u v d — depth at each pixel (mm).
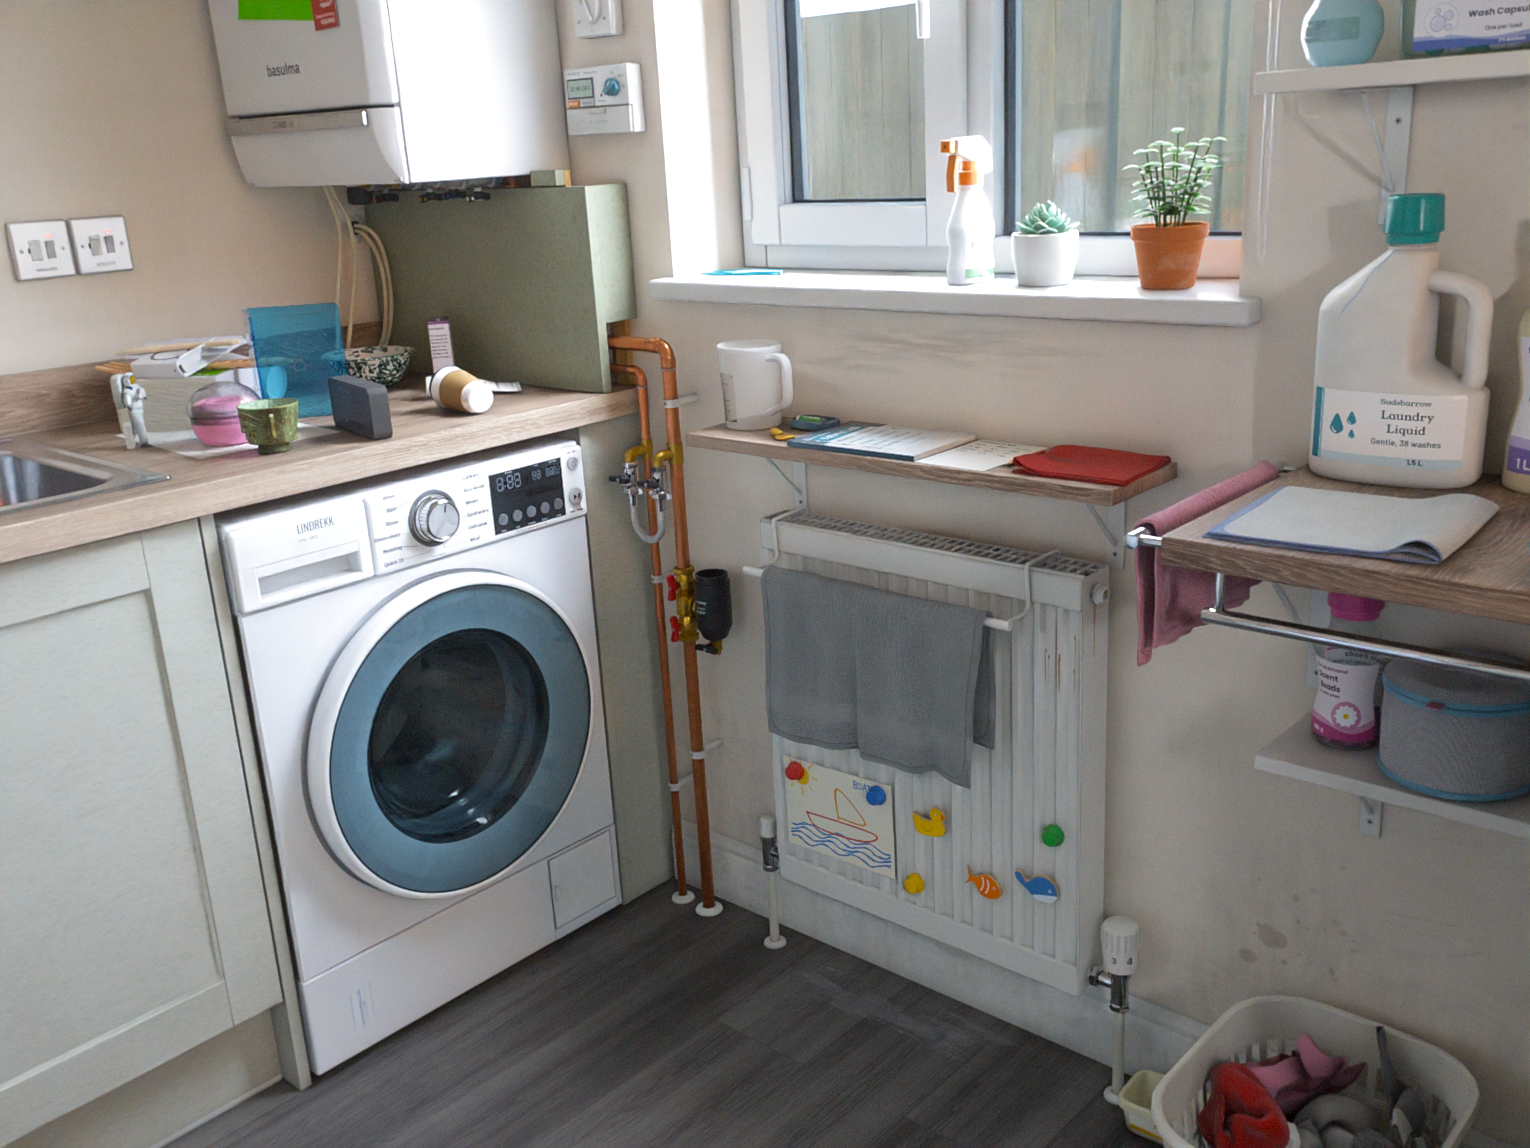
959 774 1856
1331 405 1479
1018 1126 1910
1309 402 1596
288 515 1892
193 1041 1926
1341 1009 1768
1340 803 1696
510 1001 2251
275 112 2220
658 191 2192
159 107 2282
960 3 1919
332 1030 2076
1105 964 1889
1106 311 1695
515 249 2318
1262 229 1582
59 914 1768
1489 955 1625
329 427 2110
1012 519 1906
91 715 1755
